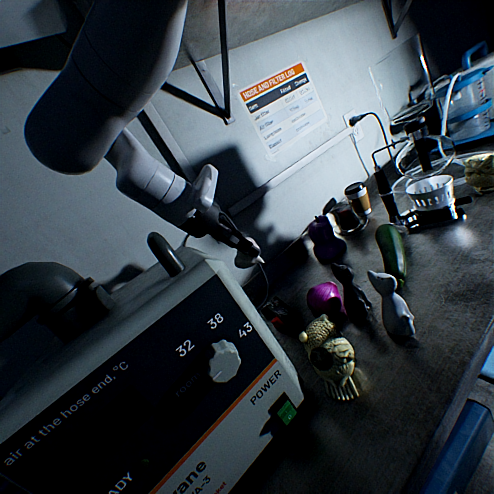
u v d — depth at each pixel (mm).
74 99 200
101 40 170
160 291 232
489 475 529
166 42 174
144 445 214
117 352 201
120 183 281
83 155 235
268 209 663
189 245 565
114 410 201
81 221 465
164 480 224
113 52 174
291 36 675
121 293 335
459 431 551
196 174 566
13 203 418
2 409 182
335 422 282
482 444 551
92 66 182
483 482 525
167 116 530
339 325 405
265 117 645
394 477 218
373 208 727
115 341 206
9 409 181
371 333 359
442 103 736
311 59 711
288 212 696
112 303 292
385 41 865
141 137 508
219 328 243
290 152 690
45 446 181
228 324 248
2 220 413
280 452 286
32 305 243
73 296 254
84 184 465
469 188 548
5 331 238
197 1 382
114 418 201
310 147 724
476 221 444
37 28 347
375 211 703
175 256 256
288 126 682
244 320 256
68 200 454
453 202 477
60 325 248
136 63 181
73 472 189
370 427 260
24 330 432
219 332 243
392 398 272
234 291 256
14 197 419
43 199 437
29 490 177
